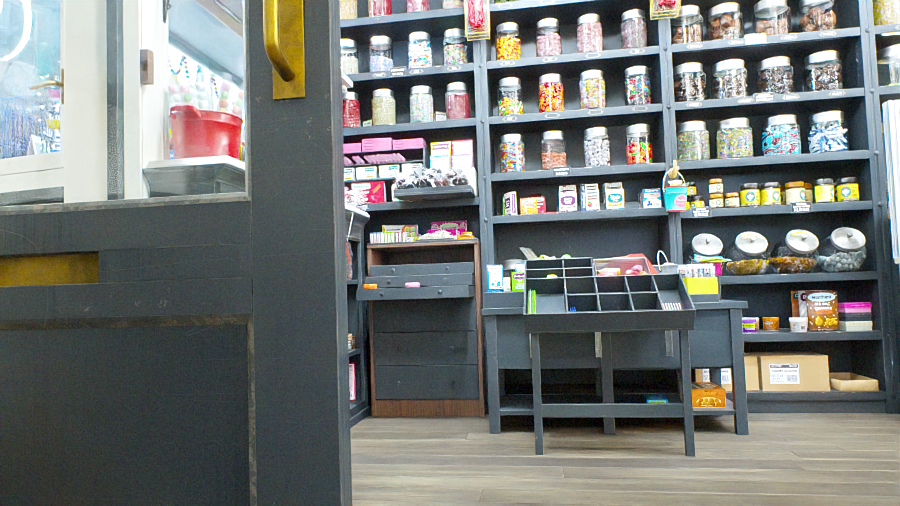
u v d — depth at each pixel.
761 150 3.285
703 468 2.114
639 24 3.141
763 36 3.013
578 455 2.326
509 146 3.219
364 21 3.353
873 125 2.916
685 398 2.273
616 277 2.488
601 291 2.528
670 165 3.050
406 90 3.591
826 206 2.934
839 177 3.214
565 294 2.416
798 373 2.959
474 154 3.535
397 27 3.445
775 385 2.976
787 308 3.228
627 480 2.013
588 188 3.223
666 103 3.072
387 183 3.424
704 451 2.323
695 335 2.609
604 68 3.334
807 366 2.954
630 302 2.327
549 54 3.201
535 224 3.460
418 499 1.897
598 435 2.622
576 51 3.468
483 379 3.117
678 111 3.158
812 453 2.248
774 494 1.836
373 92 3.375
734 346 2.565
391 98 3.369
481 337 3.106
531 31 3.515
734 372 2.560
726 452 2.299
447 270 3.074
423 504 1.851
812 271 3.217
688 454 2.262
